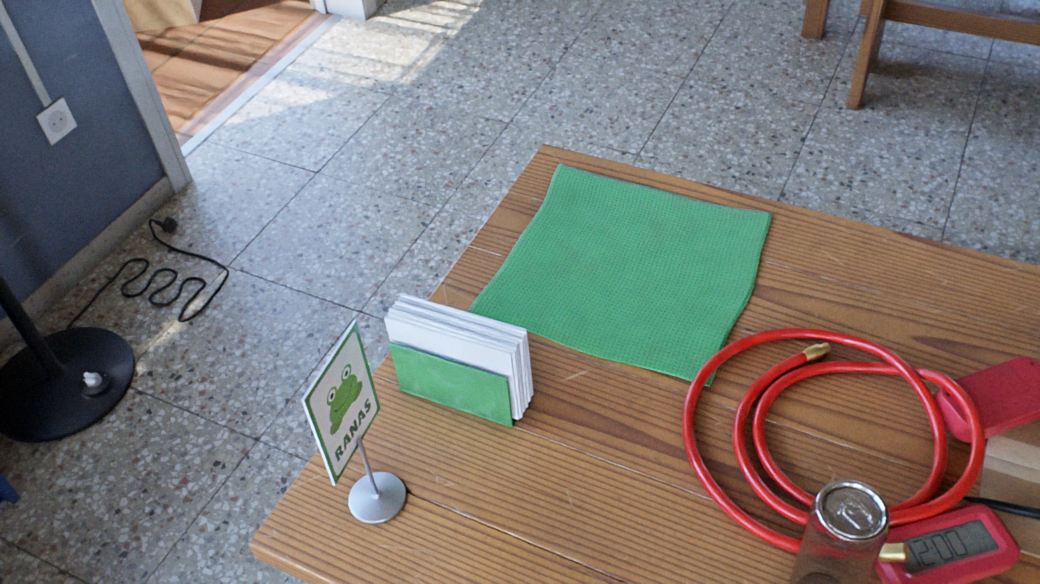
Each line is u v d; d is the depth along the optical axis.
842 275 1.229
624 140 2.655
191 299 2.312
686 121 2.698
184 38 3.204
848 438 1.054
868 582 0.936
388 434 1.098
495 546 0.989
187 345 2.214
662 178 1.389
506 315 1.213
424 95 2.872
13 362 2.186
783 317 1.185
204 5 3.355
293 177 2.632
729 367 1.135
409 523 1.014
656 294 1.224
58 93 2.183
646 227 1.314
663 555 0.970
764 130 2.647
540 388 1.131
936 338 1.146
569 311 1.213
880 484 1.011
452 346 1.045
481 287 1.255
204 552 1.831
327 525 1.019
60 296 2.345
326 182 2.607
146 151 2.481
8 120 2.084
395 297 2.281
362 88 2.920
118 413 2.085
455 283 1.264
